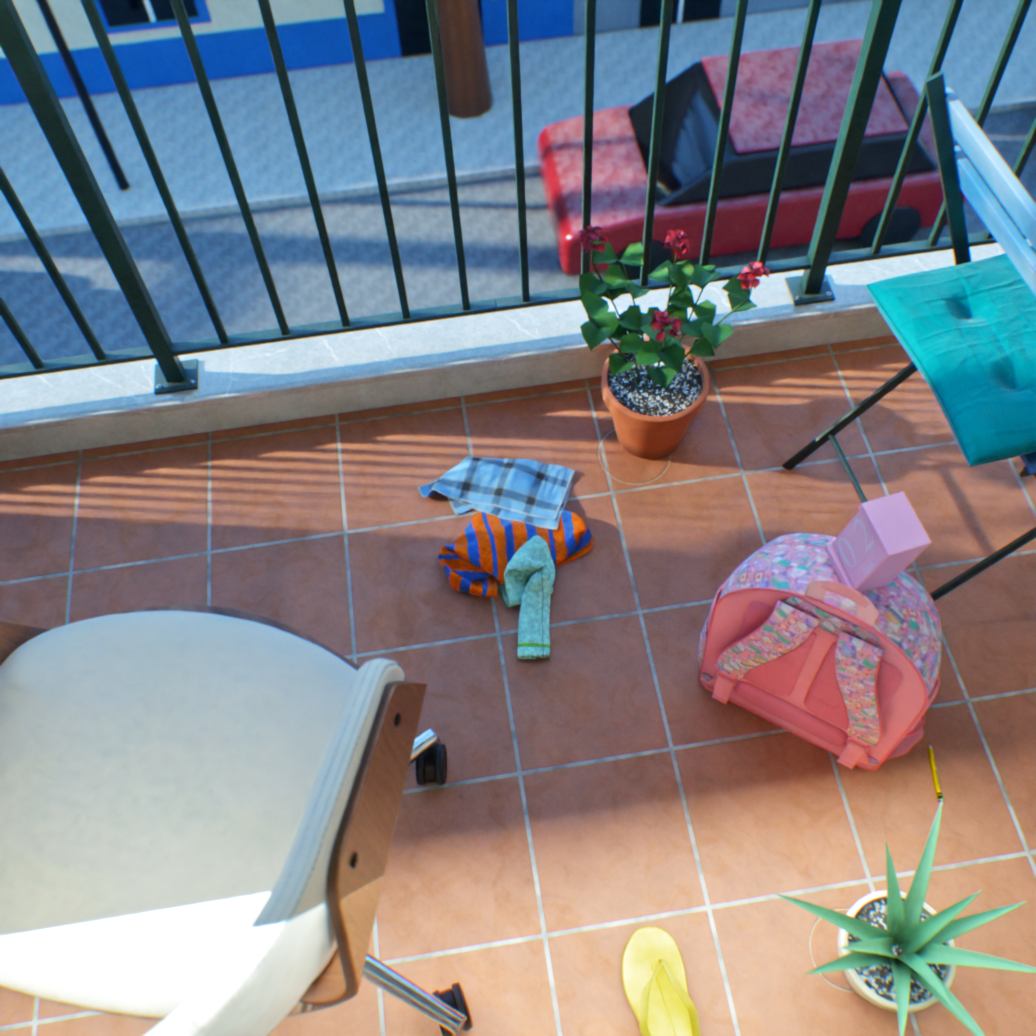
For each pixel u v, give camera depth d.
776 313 2.064
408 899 1.622
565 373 2.112
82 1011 1.554
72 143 1.558
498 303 1.988
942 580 1.877
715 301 2.084
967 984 1.539
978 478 1.985
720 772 1.710
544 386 2.127
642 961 1.556
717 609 1.558
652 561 1.914
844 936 1.454
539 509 1.959
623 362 1.814
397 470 2.032
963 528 1.930
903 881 1.615
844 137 1.774
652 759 1.725
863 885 1.614
